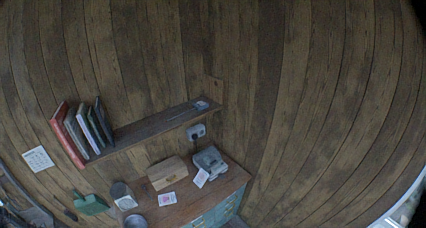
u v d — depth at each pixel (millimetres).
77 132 466
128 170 835
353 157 332
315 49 376
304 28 377
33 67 302
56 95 433
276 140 667
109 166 738
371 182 244
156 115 789
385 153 197
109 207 796
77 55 444
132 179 880
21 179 294
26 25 187
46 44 317
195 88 910
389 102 178
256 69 633
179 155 1061
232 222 1303
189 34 736
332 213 417
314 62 399
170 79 784
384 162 198
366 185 265
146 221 639
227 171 950
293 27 410
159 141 903
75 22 374
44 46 312
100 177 718
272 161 730
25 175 327
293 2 360
